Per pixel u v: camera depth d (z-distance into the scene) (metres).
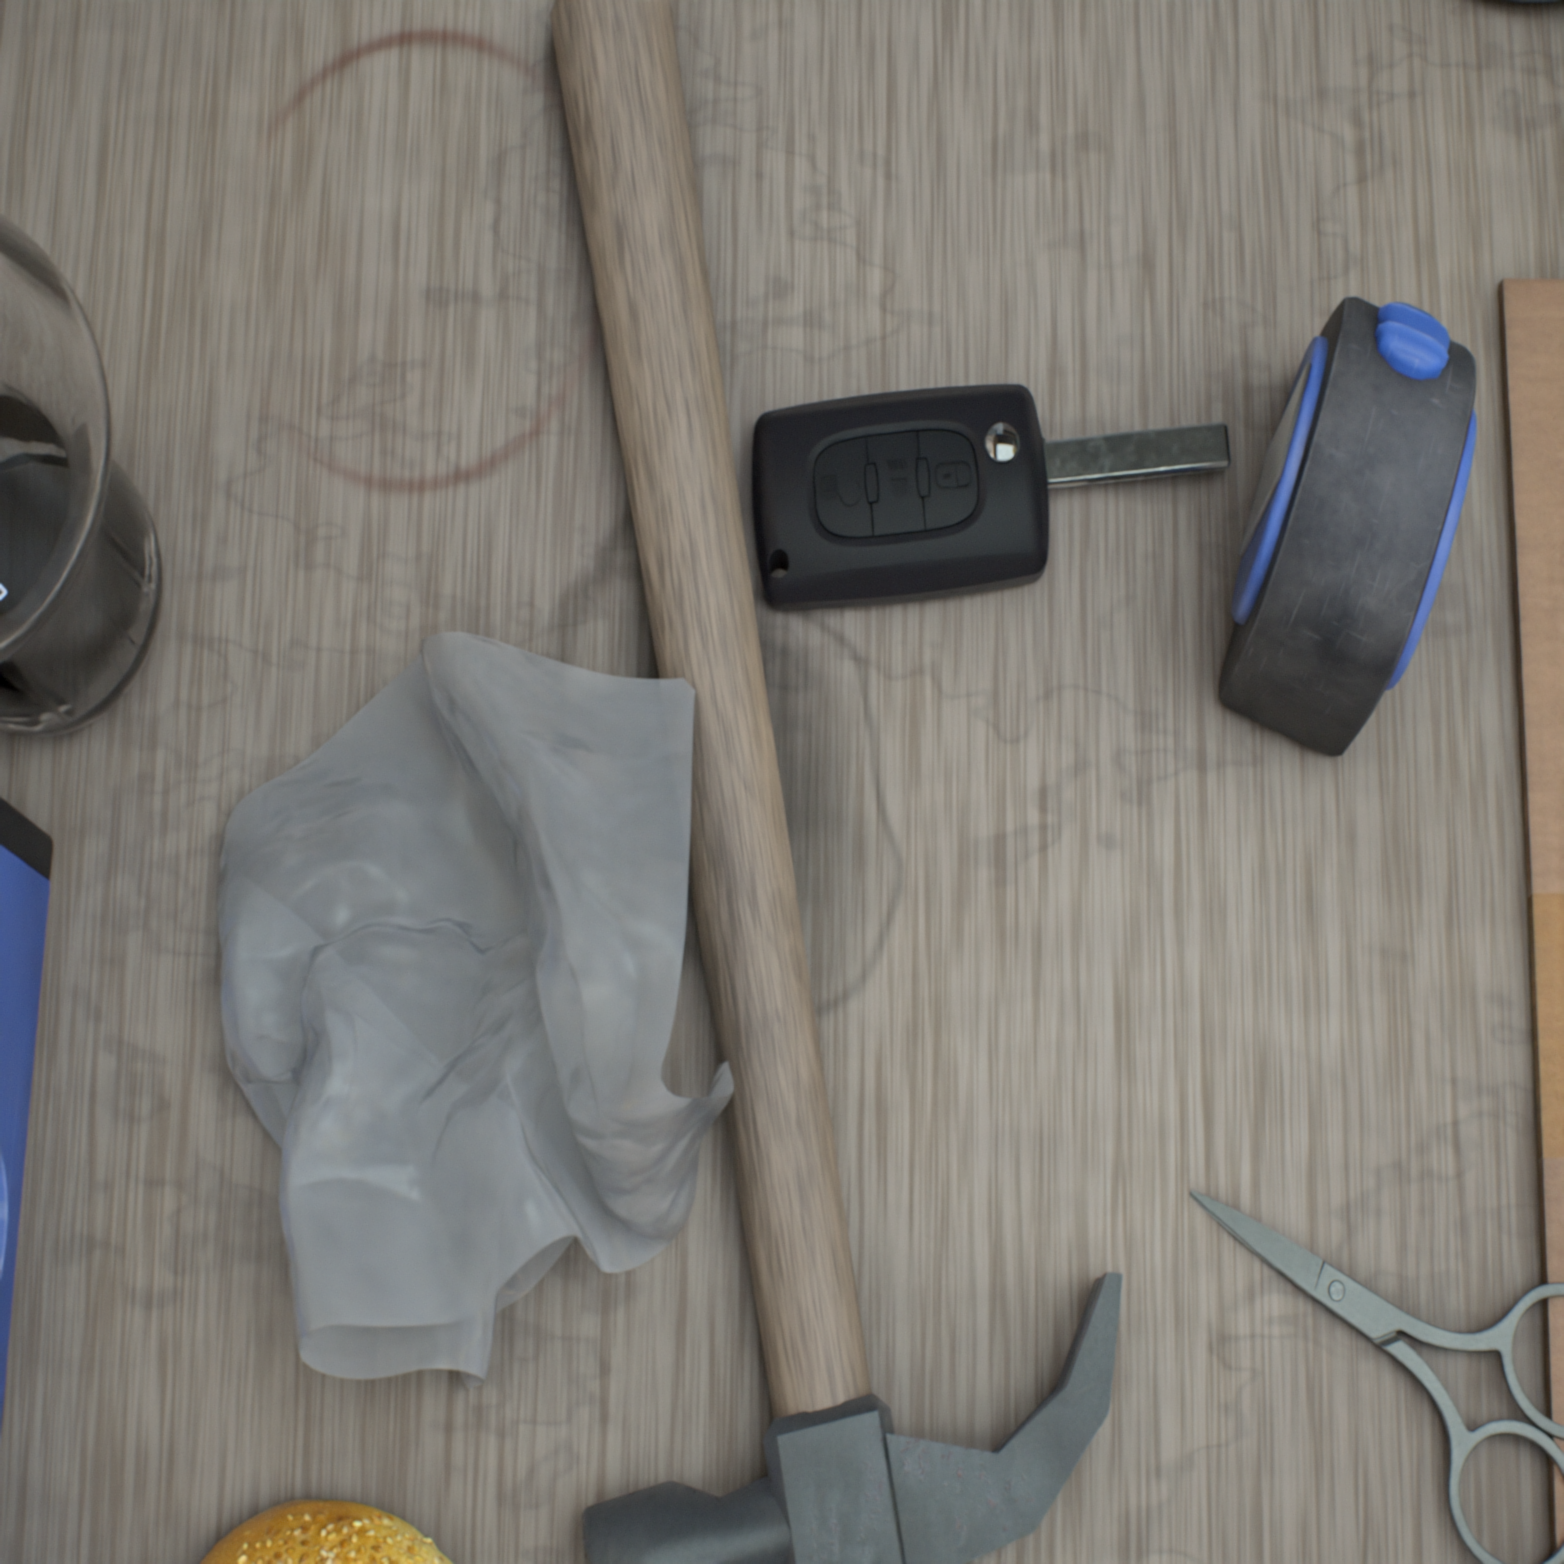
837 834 0.535
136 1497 0.512
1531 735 0.529
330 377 0.558
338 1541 0.484
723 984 0.510
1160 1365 0.511
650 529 0.529
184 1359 0.517
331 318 0.561
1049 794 0.535
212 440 0.556
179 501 0.553
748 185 0.564
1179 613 0.542
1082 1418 0.489
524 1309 0.517
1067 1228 0.517
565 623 0.545
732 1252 0.518
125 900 0.536
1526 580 0.536
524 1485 0.511
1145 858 0.532
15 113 0.573
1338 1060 0.522
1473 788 0.533
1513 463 0.541
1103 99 0.566
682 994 0.529
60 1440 0.515
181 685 0.545
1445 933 0.527
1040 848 0.533
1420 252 0.556
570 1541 0.508
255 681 0.545
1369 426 0.479
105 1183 0.525
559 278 0.561
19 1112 0.521
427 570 0.549
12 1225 0.518
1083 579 0.544
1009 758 0.537
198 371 0.559
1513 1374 0.502
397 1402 0.514
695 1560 0.481
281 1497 0.511
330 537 0.551
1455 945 0.526
